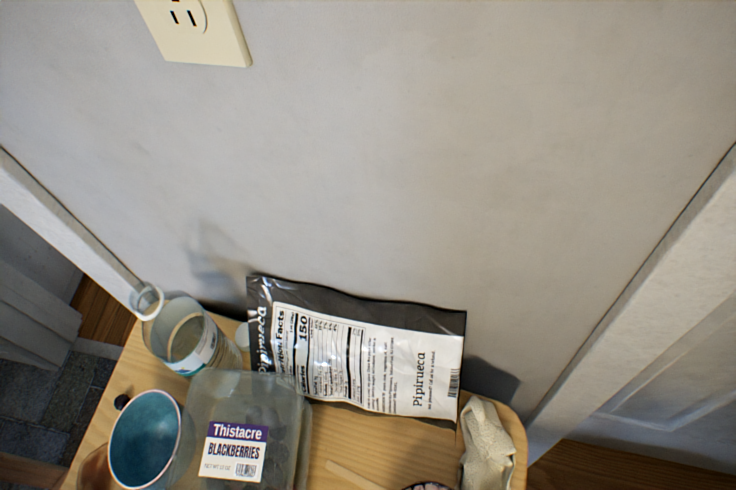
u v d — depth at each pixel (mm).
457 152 323
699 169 288
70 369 1480
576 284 424
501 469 527
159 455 567
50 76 353
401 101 297
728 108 250
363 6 250
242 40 282
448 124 304
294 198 413
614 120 272
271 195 417
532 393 689
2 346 1304
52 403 1437
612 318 433
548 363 585
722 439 986
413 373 515
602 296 431
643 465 1197
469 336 571
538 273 423
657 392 849
